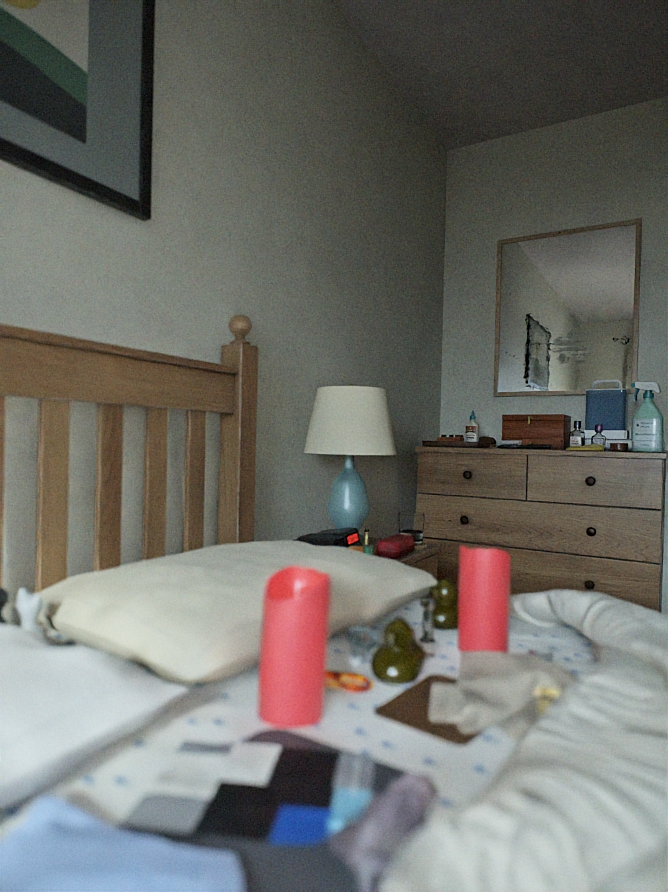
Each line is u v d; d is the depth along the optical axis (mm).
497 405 2841
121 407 1193
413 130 2600
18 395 999
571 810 427
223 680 800
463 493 2414
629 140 2549
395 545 1556
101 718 533
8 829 489
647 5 1969
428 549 1722
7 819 502
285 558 1017
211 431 1518
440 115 2659
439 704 728
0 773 449
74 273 1163
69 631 851
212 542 1532
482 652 899
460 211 2939
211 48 1481
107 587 864
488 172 2867
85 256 1183
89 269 1192
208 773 571
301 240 1855
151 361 1249
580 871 391
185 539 1367
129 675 603
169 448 1393
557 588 2224
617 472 2119
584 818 424
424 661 886
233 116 1560
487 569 902
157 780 562
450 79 2394
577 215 2657
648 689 632
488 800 423
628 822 429
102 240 1217
